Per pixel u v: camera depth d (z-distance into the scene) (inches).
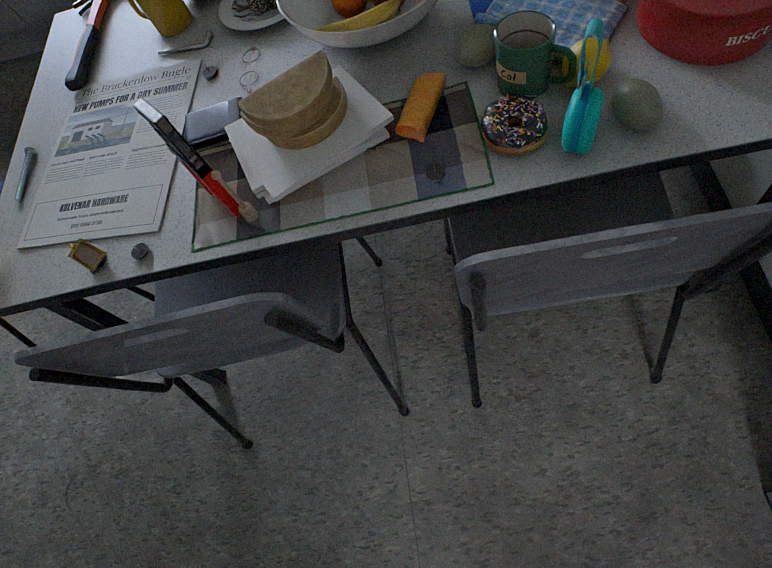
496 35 26.54
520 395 49.92
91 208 32.47
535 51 25.78
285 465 51.71
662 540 42.14
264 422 54.12
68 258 31.25
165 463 54.39
